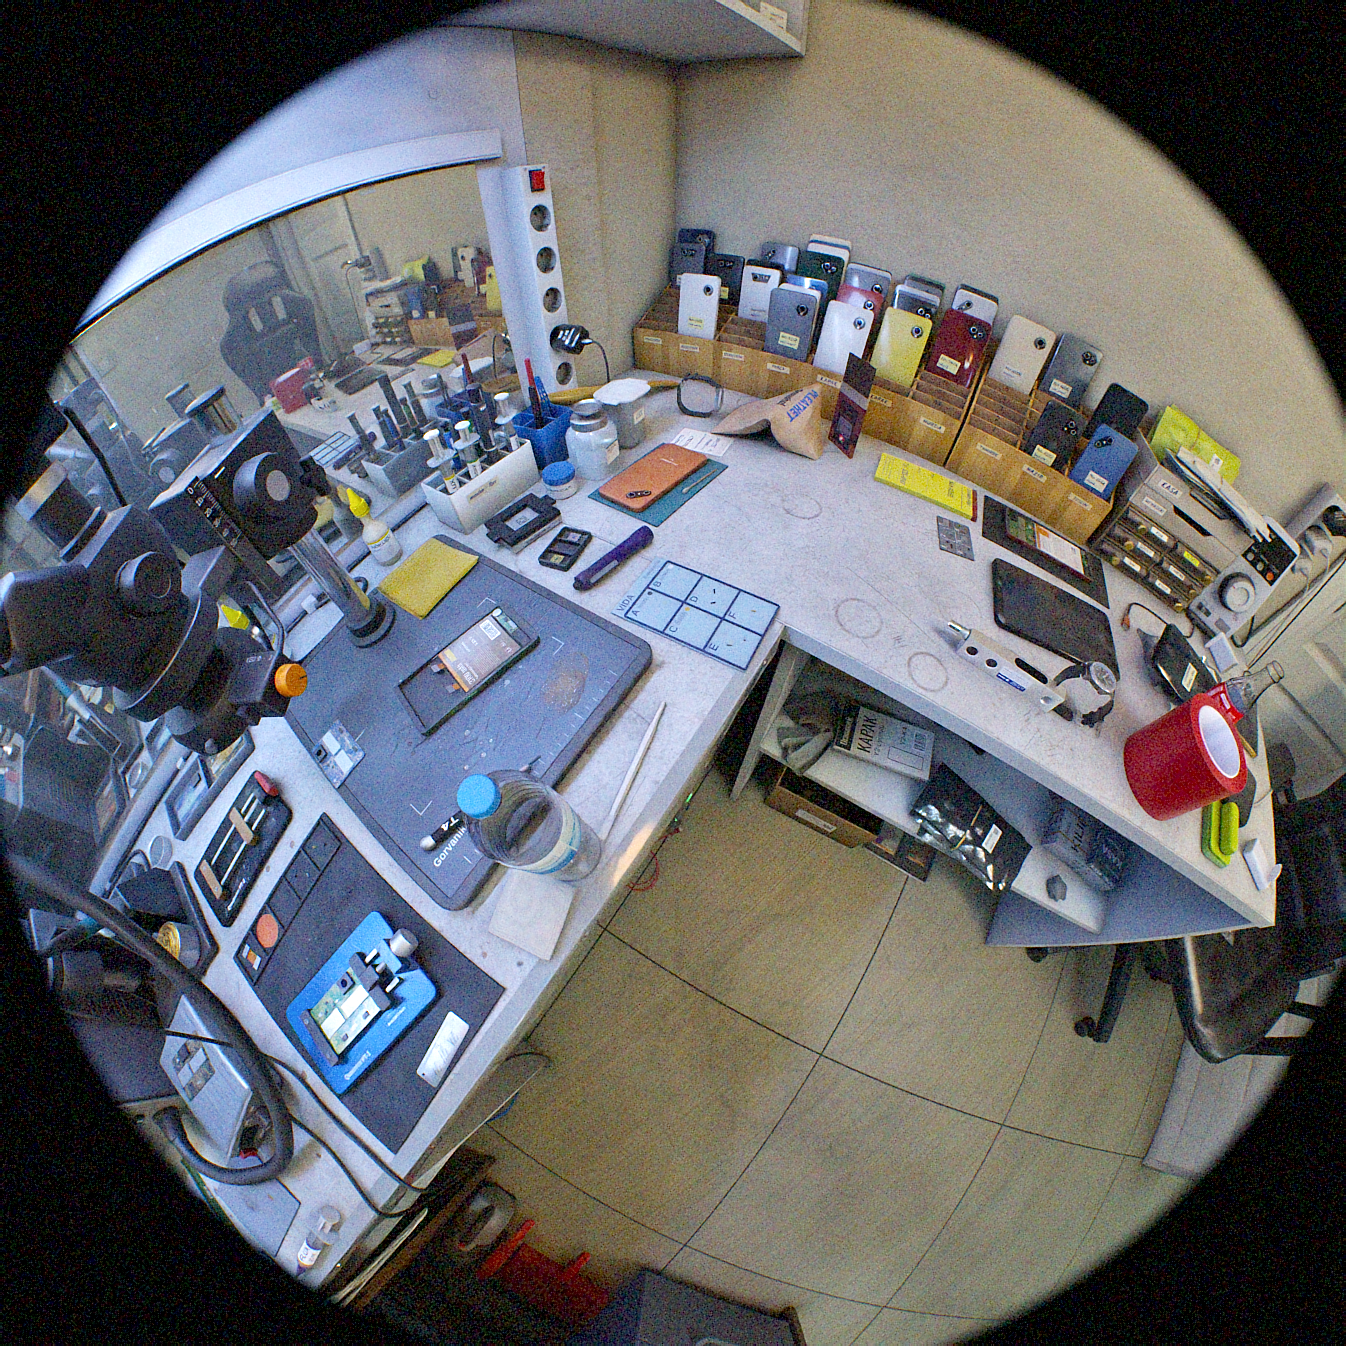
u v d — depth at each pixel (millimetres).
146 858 266
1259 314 176
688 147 448
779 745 743
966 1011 806
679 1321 330
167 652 149
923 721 767
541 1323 365
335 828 315
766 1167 643
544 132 296
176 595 137
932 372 549
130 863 245
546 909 291
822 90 291
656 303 685
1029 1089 672
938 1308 348
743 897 975
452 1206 420
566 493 526
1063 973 820
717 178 487
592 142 351
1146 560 471
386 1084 214
